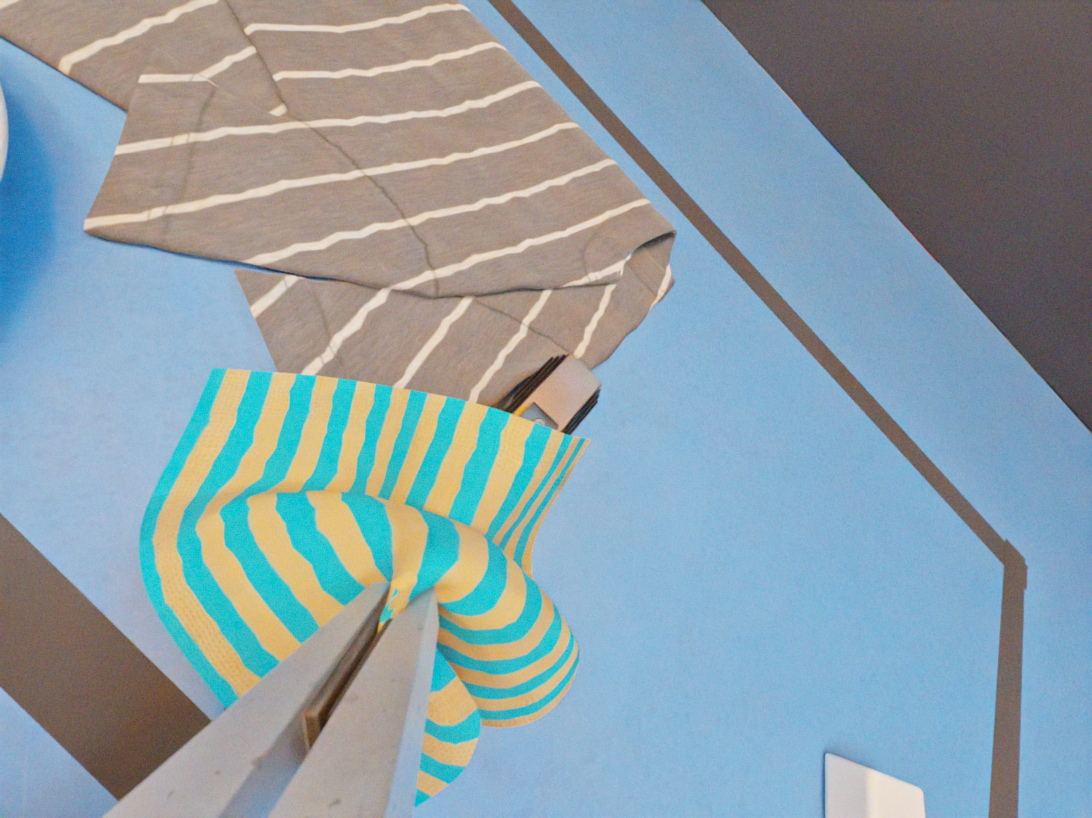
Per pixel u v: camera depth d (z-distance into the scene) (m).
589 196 0.253
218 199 0.173
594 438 0.213
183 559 0.116
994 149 0.399
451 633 0.108
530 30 0.315
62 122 0.166
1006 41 0.360
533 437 0.136
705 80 0.402
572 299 0.233
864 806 0.180
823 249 0.378
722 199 0.340
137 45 0.184
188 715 0.124
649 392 0.238
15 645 0.116
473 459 0.132
